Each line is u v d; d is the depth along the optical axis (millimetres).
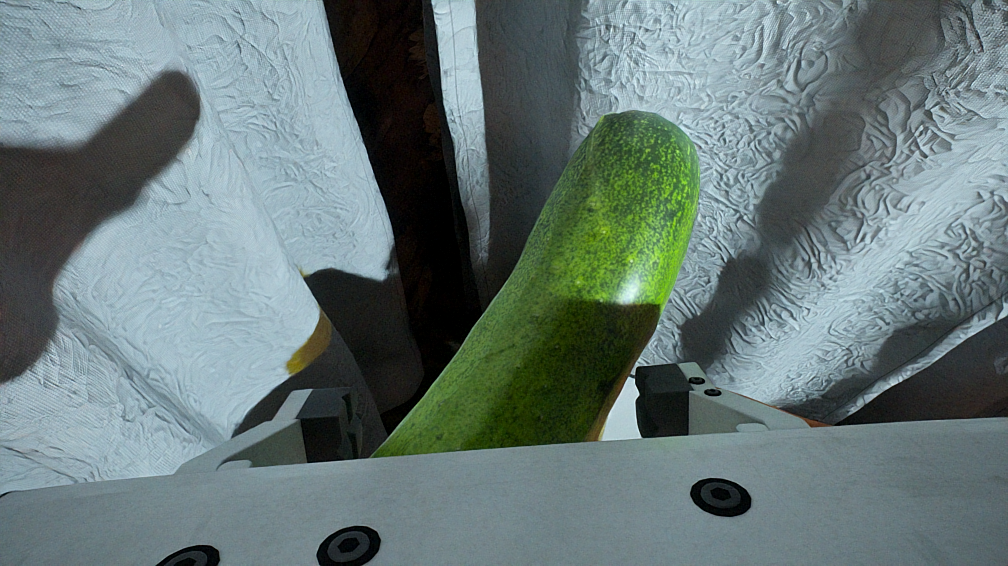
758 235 664
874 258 612
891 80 463
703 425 139
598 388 147
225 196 446
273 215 667
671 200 153
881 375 811
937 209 564
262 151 600
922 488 91
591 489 94
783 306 707
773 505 89
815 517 86
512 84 661
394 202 1158
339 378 710
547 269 152
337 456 142
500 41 620
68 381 361
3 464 439
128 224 434
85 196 404
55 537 93
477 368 147
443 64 617
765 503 89
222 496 98
